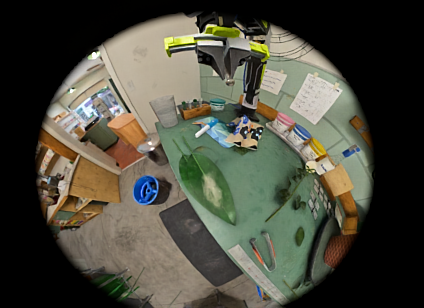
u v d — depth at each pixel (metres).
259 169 0.240
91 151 0.593
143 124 0.853
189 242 0.734
